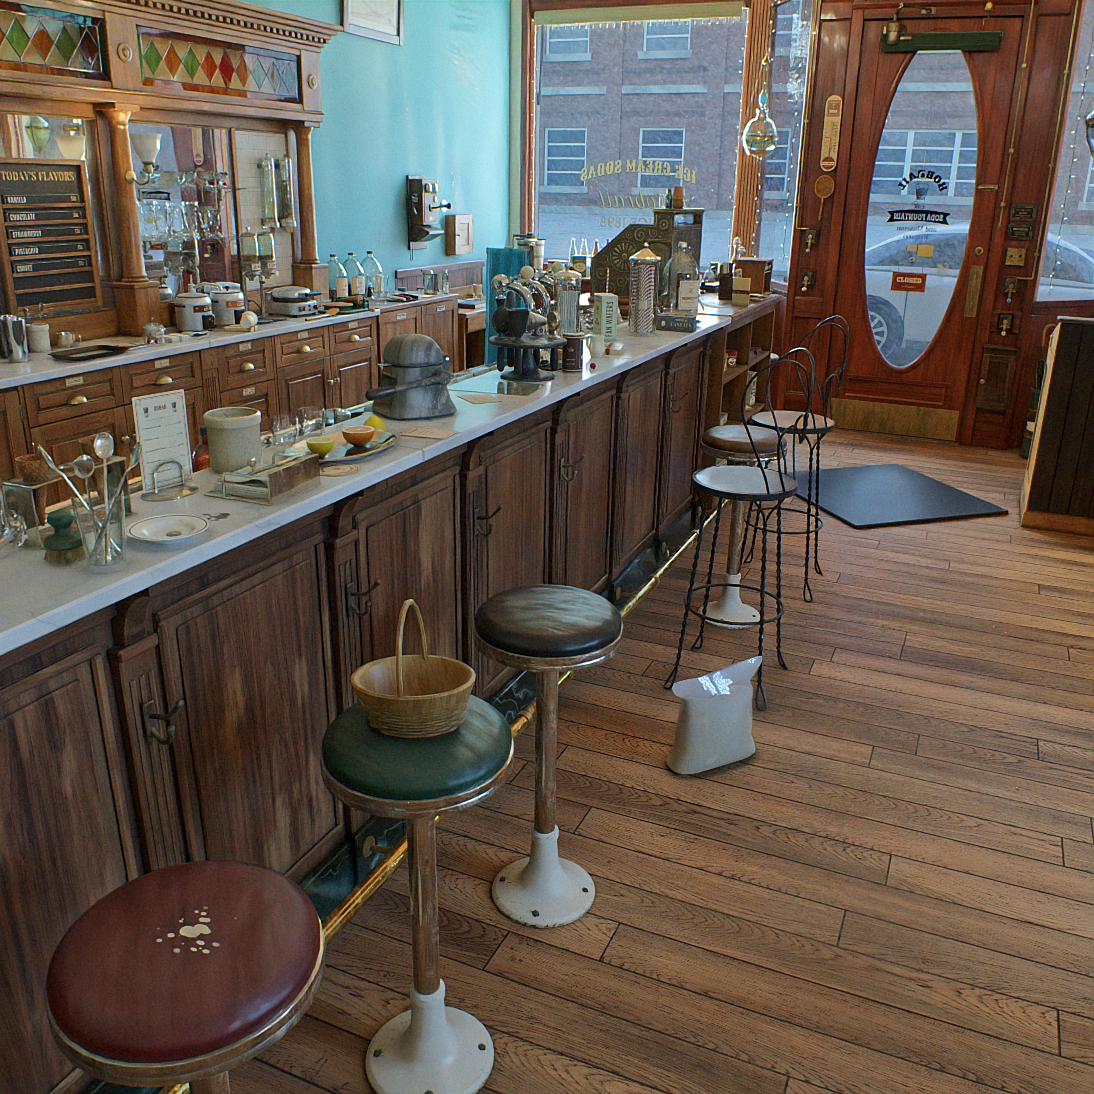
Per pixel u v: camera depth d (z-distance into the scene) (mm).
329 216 6198
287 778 2058
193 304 4782
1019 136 6114
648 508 4175
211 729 1811
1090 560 4682
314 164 5980
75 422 4026
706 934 2268
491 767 1584
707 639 3772
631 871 2476
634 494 3964
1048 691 3420
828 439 6883
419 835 1709
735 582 3907
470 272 7984
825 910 2350
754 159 7497
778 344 7259
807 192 6739
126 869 1670
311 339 5386
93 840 1581
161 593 1634
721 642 3750
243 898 1236
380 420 2299
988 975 2153
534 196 8403
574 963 2174
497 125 8012
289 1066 1895
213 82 5074
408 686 1701
